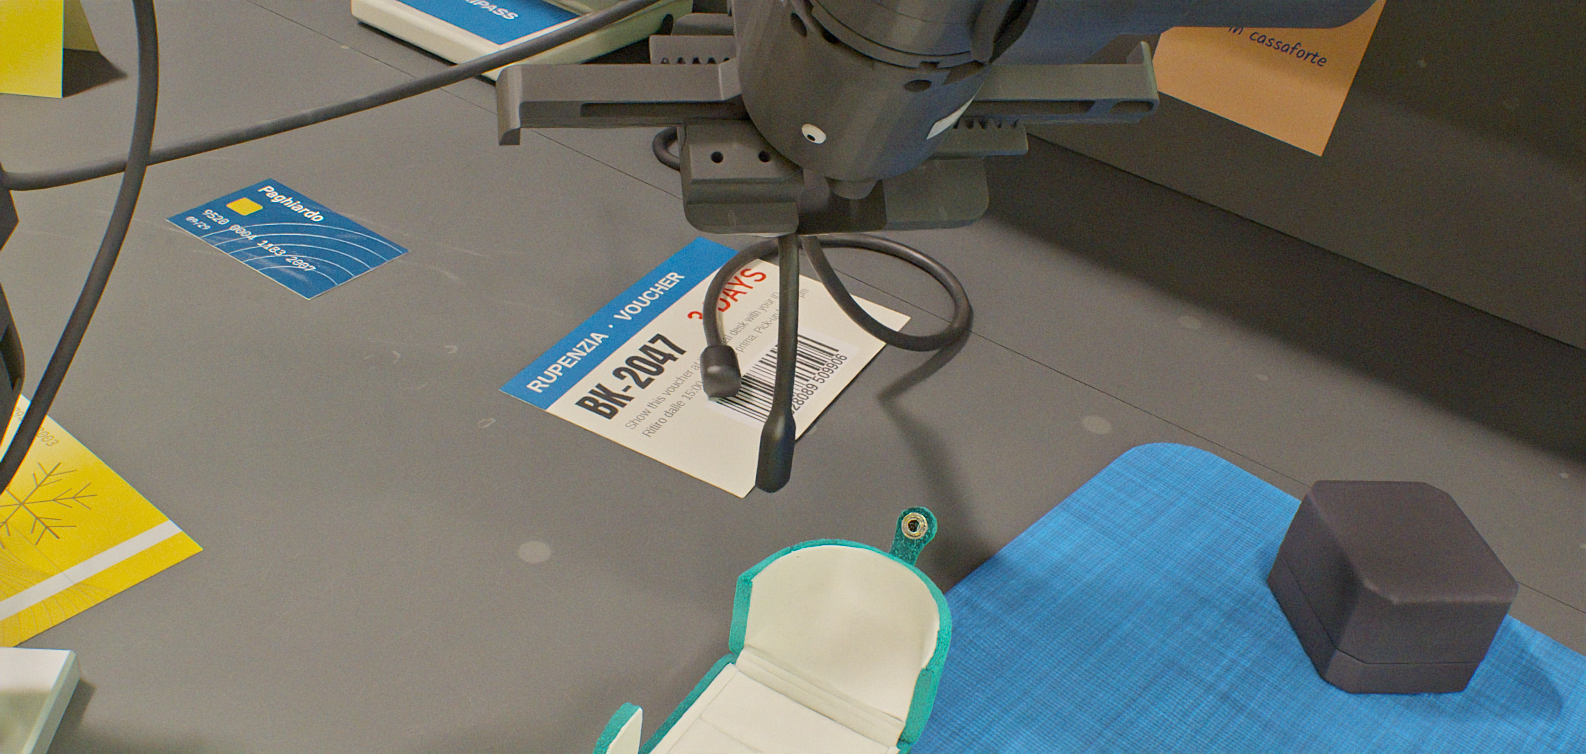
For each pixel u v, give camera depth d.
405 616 0.458
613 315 0.608
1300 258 0.736
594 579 0.483
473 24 0.781
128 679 0.424
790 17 0.319
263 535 0.479
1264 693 0.479
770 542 0.509
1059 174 0.776
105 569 0.457
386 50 0.789
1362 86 0.703
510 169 0.700
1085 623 0.494
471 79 0.774
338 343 0.569
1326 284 0.717
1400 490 0.507
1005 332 0.642
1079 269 0.696
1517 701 0.492
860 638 0.445
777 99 0.348
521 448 0.533
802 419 0.567
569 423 0.548
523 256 0.639
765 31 0.337
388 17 0.790
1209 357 0.648
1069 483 0.560
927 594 0.437
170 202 0.636
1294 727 0.468
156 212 0.628
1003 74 0.388
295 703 0.425
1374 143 0.711
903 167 0.366
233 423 0.522
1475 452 0.615
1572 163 0.666
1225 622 0.504
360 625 0.453
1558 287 0.692
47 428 0.504
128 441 0.507
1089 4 0.284
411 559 0.479
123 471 0.495
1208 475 0.572
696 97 0.369
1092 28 0.292
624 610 0.473
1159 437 0.593
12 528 0.464
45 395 0.344
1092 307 0.669
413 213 0.656
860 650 0.443
